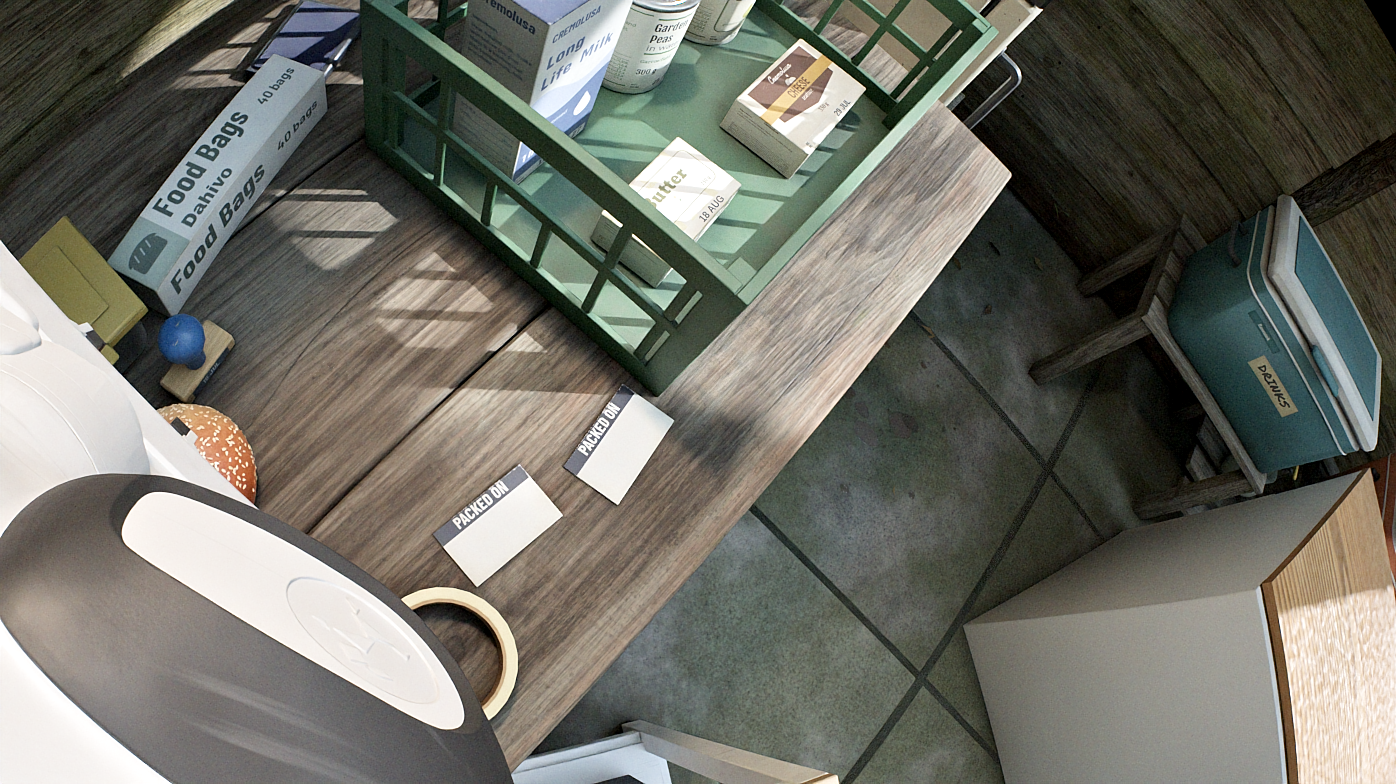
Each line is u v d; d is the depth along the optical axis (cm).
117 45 50.0
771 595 147.9
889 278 64.2
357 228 54.4
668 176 55.5
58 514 10.3
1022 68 160.2
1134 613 108.9
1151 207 160.0
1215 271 124.9
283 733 9.9
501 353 54.9
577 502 53.9
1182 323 130.8
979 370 171.3
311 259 53.1
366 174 55.4
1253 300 111.4
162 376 49.0
